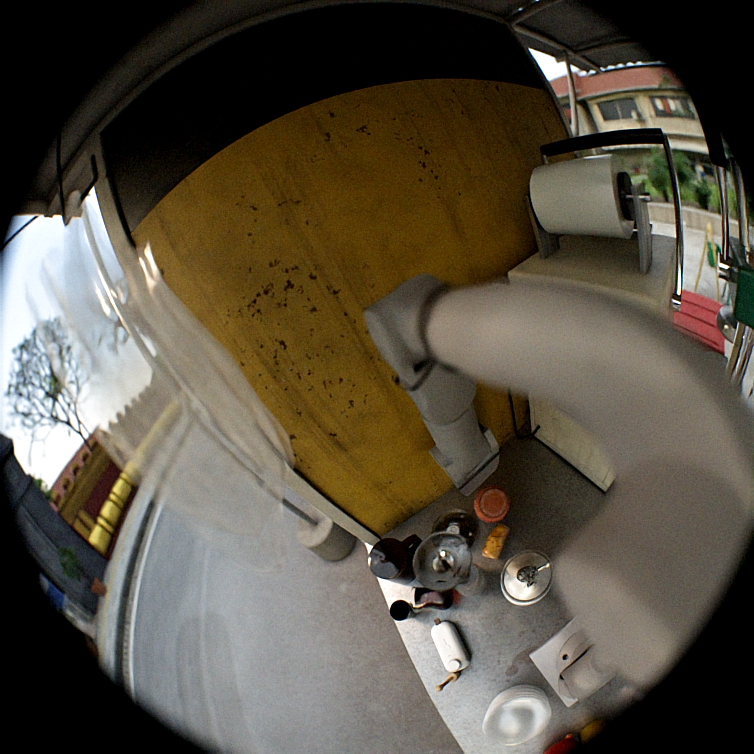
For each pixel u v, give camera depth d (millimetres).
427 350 130
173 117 114
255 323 271
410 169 266
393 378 368
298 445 350
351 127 218
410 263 316
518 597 233
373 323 187
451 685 180
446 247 325
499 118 263
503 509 376
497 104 250
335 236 270
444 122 248
